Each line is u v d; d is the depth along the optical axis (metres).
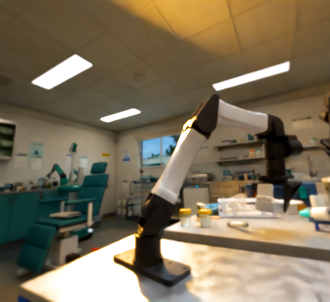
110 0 1.660
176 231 0.629
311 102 3.403
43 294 0.320
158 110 4.332
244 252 0.460
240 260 0.417
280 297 0.285
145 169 5.146
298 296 0.286
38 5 1.677
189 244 0.533
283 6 1.794
